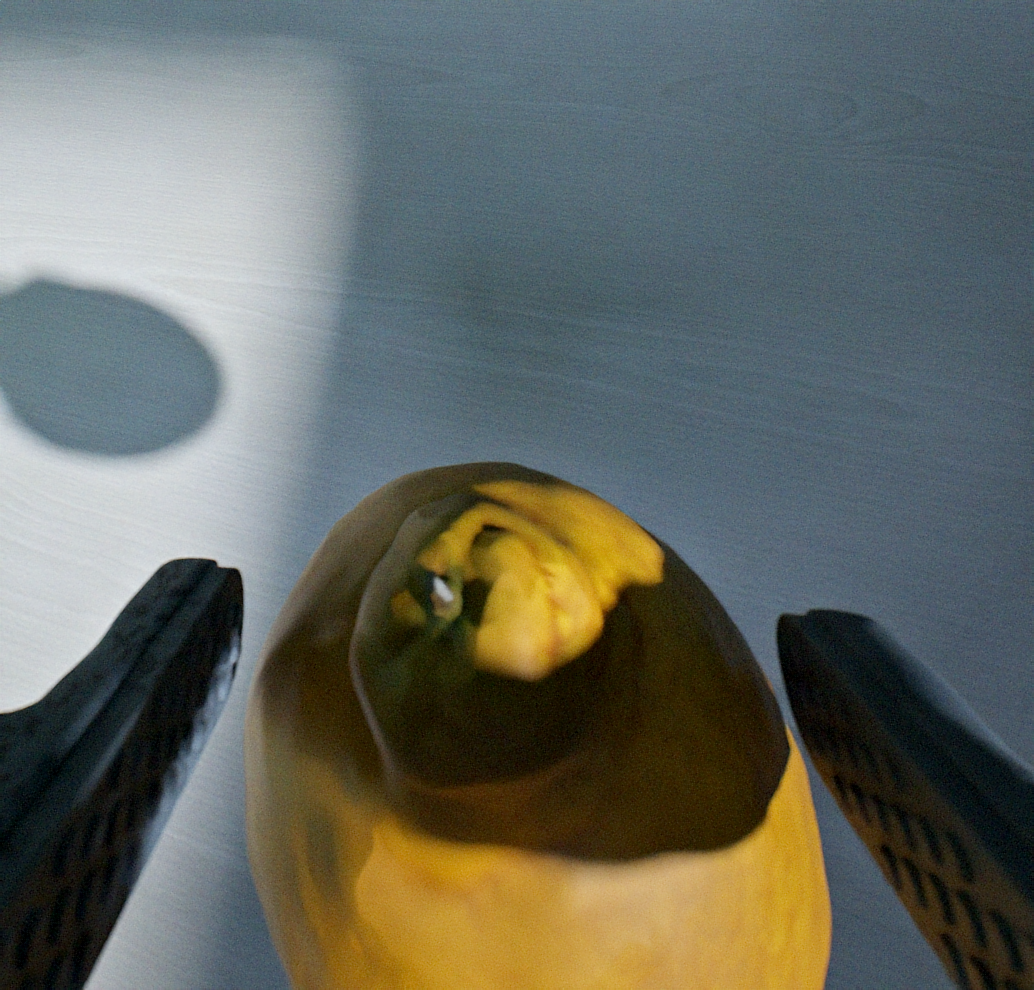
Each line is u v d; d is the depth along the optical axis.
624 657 0.073
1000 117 0.226
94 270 0.282
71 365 0.268
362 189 0.269
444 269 0.249
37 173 0.308
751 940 0.063
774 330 0.217
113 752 0.060
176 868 0.199
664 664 0.075
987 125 0.226
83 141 0.309
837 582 0.190
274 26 0.309
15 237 0.297
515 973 0.059
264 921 0.190
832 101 0.241
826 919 0.071
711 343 0.220
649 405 0.217
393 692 0.066
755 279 0.224
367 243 0.260
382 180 0.268
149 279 0.274
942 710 0.064
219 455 0.242
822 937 0.069
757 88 0.249
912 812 0.058
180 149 0.295
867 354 0.209
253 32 0.311
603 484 0.212
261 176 0.281
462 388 0.232
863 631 0.075
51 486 0.251
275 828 0.074
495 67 0.276
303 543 0.224
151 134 0.302
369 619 0.073
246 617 0.220
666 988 0.059
